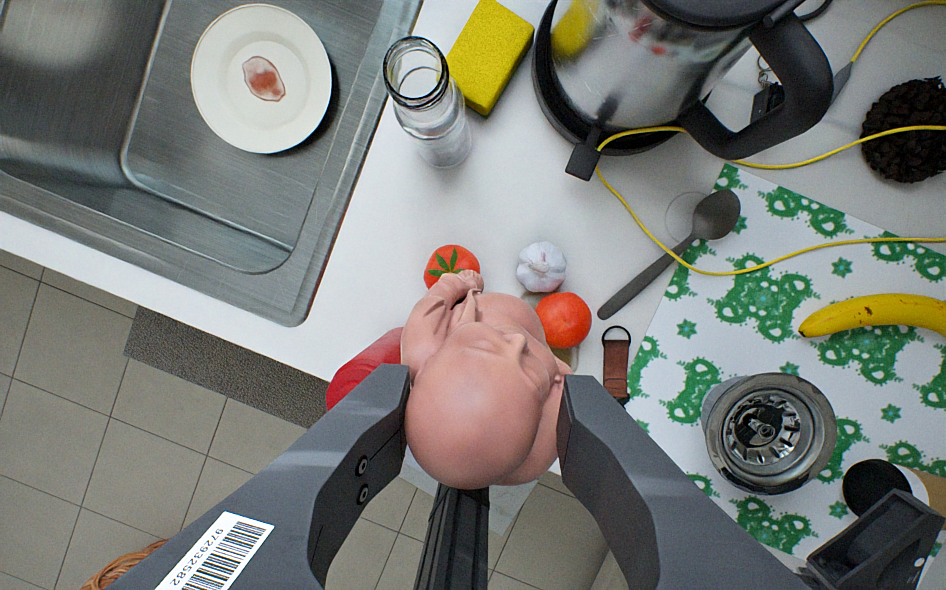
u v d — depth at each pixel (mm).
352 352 499
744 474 416
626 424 123
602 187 472
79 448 1486
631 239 477
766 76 456
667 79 315
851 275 474
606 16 292
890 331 479
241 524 91
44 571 1539
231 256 525
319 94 619
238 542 87
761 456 444
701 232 456
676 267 479
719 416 408
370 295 492
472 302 173
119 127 633
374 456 123
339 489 108
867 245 470
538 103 465
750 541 93
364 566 1504
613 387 489
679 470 110
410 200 479
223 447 1471
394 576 1506
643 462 111
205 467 1481
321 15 622
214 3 624
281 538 89
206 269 491
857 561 349
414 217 481
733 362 488
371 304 493
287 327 498
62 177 552
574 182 473
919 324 457
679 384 492
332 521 108
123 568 1313
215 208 656
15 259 1421
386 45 460
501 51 428
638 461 112
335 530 110
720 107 460
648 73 313
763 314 481
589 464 124
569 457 131
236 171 649
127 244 491
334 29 624
